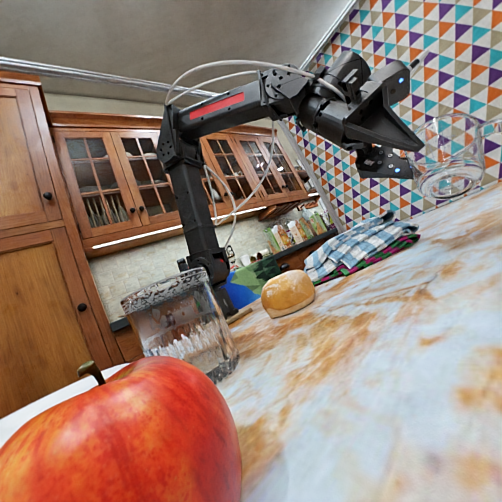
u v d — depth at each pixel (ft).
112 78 1.743
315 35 7.108
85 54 4.847
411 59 1.841
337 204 2.926
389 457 0.185
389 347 0.355
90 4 4.047
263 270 4.393
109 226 4.041
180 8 4.834
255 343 0.722
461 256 0.576
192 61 6.295
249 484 0.220
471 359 0.244
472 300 0.357
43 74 1.461
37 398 2.125
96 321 2.724
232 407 0.393
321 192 2.941
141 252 5.209
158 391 0.169
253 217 7.660
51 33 4.177
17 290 2.355
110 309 4.417
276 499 0.192
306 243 5.458
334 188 2.860
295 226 5.798
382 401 0.253
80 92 5.627
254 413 0.347
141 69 5.841
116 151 4.645
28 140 2.931
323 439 0.239
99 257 4.647
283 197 7.278
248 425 0.323
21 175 2.763
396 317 0.442
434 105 1.827
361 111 0.723
